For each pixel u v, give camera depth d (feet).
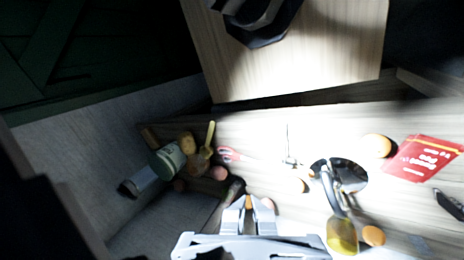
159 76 3.197
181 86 3.554
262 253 0.449
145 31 3.070
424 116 0.904
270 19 1.116
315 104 2.985
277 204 1.935
